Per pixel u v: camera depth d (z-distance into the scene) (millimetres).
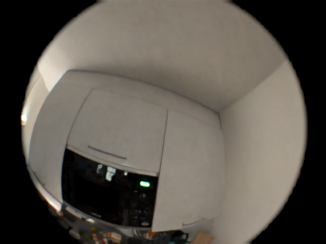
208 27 245
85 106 452
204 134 716
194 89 730
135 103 596
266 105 386
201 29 273
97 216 237
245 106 610
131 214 330
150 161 495
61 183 211
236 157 606
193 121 721
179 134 628
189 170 555
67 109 383
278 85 227
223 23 175
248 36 158
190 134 663
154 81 712
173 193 462
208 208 478
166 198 437
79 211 190
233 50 322
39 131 193
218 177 615
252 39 157
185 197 472
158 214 377
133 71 626
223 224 351
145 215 352
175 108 719
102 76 589
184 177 525
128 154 466
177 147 587
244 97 624
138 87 671
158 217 367
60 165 256
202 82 647
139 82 694
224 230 288
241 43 242
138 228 292
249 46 223
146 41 397
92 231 266
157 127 589
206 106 887
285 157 159
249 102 566
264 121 404
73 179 274
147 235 492
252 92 528
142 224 313
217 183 591
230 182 562
